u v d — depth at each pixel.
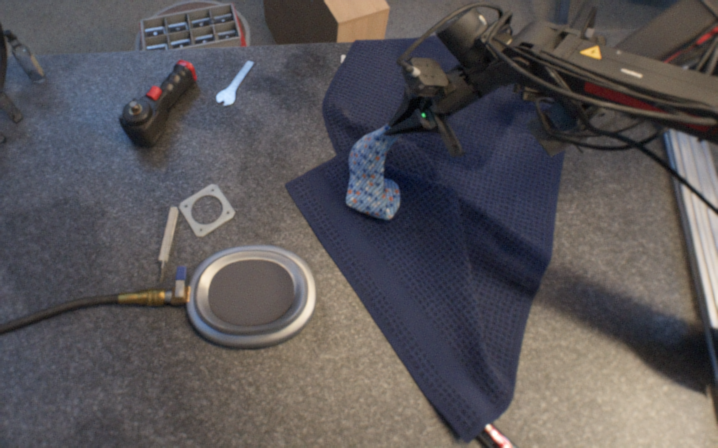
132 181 0.904
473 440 0.659
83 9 2.590
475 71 0.673
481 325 0.721
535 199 0.858
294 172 0.906
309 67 1.055
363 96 1.001
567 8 2.334
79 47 2.427
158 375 0.715
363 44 1.084
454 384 0.689
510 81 0.628
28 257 0.825
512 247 0.804
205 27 1.511
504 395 0.675
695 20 0.611
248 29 1.552
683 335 0.727
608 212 0.843
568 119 0.737
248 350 0.731
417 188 0.849
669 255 0.797
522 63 0.597
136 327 0.755
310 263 0.806
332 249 0.815
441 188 0.835
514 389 0.688
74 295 0.786
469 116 0.965
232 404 0.691
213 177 0.905
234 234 0.839
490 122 0.955
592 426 0.664
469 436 0.645
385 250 0.811
